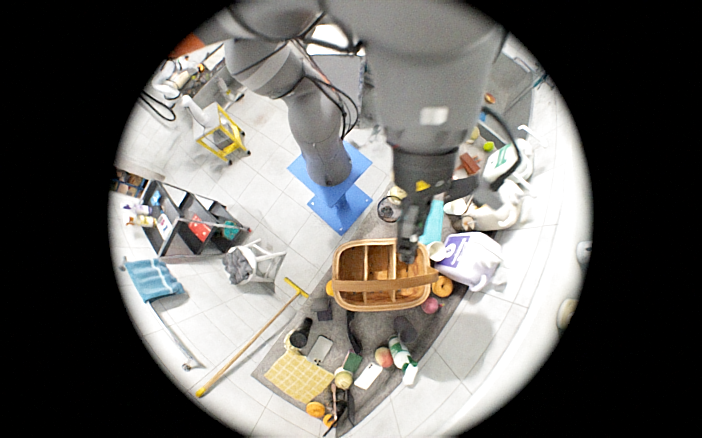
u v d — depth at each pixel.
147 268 0.598
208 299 0.889
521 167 0.558
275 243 1.625
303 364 0.646
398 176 0.181
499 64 1.110
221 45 1.368
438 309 0.686
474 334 0.463
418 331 0.672
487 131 0.841
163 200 0.872
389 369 0.645
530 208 0.537
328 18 0.072
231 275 1.103
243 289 1.257
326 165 0.674
